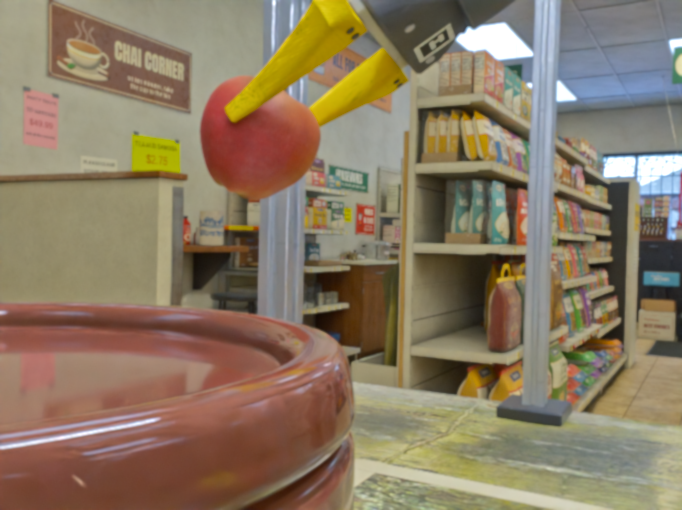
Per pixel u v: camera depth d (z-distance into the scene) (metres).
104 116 3.918
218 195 4.822
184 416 0.060
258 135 0.360
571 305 4.147
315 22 0.322
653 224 9.553
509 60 7.540
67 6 3.674
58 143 3.655
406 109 7.645
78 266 2.101
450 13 0.351
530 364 0.651
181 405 0.062
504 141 2.965
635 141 9.867
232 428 0.063
